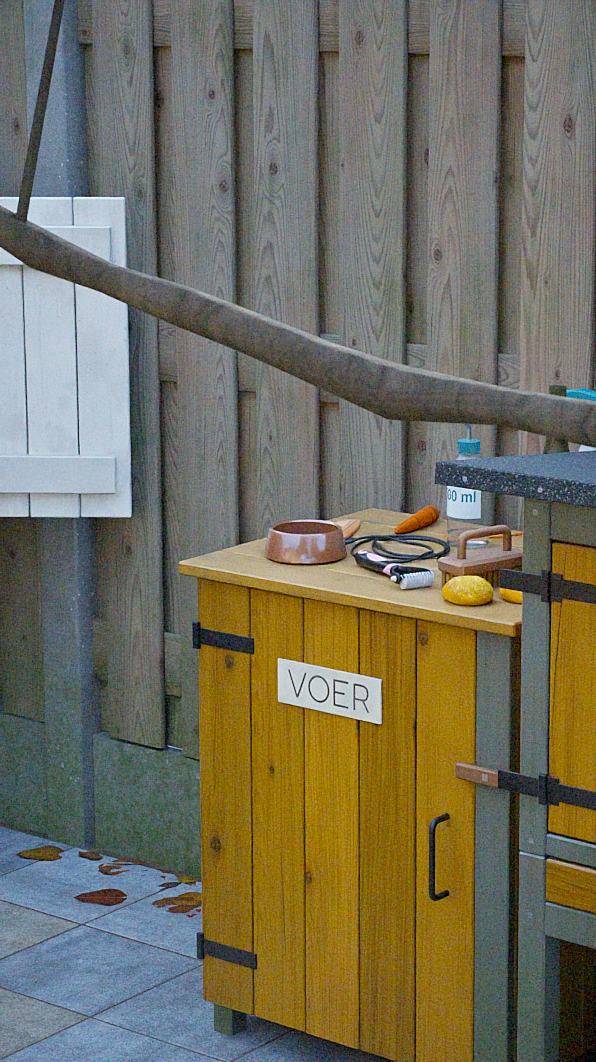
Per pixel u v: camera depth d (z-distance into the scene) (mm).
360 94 4522
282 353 1526
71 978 4589
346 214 4585
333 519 4460
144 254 4894
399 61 4459
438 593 3954
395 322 4560
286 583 4031
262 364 4763
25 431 4904
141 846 5180
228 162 4730
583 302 4315
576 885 3674
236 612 4134
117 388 4875
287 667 4080
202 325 1560
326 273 4676
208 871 4270
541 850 3706
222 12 4678
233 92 4709
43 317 4854
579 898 3675
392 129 4492
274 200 4679
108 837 5233
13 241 1623
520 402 1474
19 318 4857
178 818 5104
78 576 5121
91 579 5151
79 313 4848
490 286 4423
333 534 4148
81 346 4861
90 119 4961
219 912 4271
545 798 3677
